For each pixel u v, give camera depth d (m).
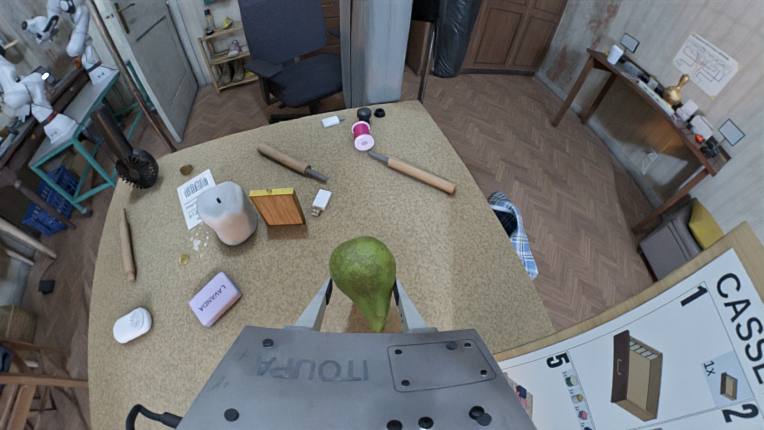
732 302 0.067
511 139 1.666
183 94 1.611
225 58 1.688
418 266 0.352
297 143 0.472
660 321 0.111
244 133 0.488
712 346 0.072
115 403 0.196
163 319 0.282
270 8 0.951
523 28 1.762
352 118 0.518
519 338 0.298
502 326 0.308
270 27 1.020
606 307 1.023
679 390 0.083
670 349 0.099
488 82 2.114
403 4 0.395
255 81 1.968
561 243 1.229
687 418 0.070
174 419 0.073
